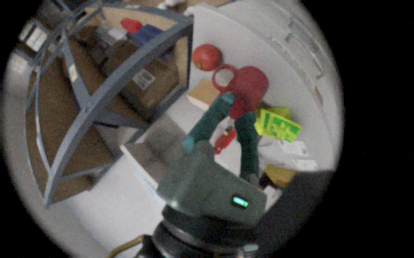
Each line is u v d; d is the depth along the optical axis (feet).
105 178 1.949
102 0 2.142
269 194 1.440
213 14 0.432
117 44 1.758
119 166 1.973
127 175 1.920
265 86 0.498
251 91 0.482
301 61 0.342
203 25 0.561
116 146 2.064
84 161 1.235
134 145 1.523
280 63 0.349
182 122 2.009
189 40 0.908
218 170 0.170
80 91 0.710
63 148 0.628
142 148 1.681
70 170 0.896
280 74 0.393
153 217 1.675
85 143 1.542
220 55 0.643
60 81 1.885
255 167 0.264
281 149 0.773
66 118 1.460
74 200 1.884
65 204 1.829
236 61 0.620
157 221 1.645
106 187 1.904
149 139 2.016
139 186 1.851
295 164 0.626
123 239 1.539
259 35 0.354
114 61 1.682
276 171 0.974
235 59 0.613
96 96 0.666
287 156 0.720
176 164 0.233
